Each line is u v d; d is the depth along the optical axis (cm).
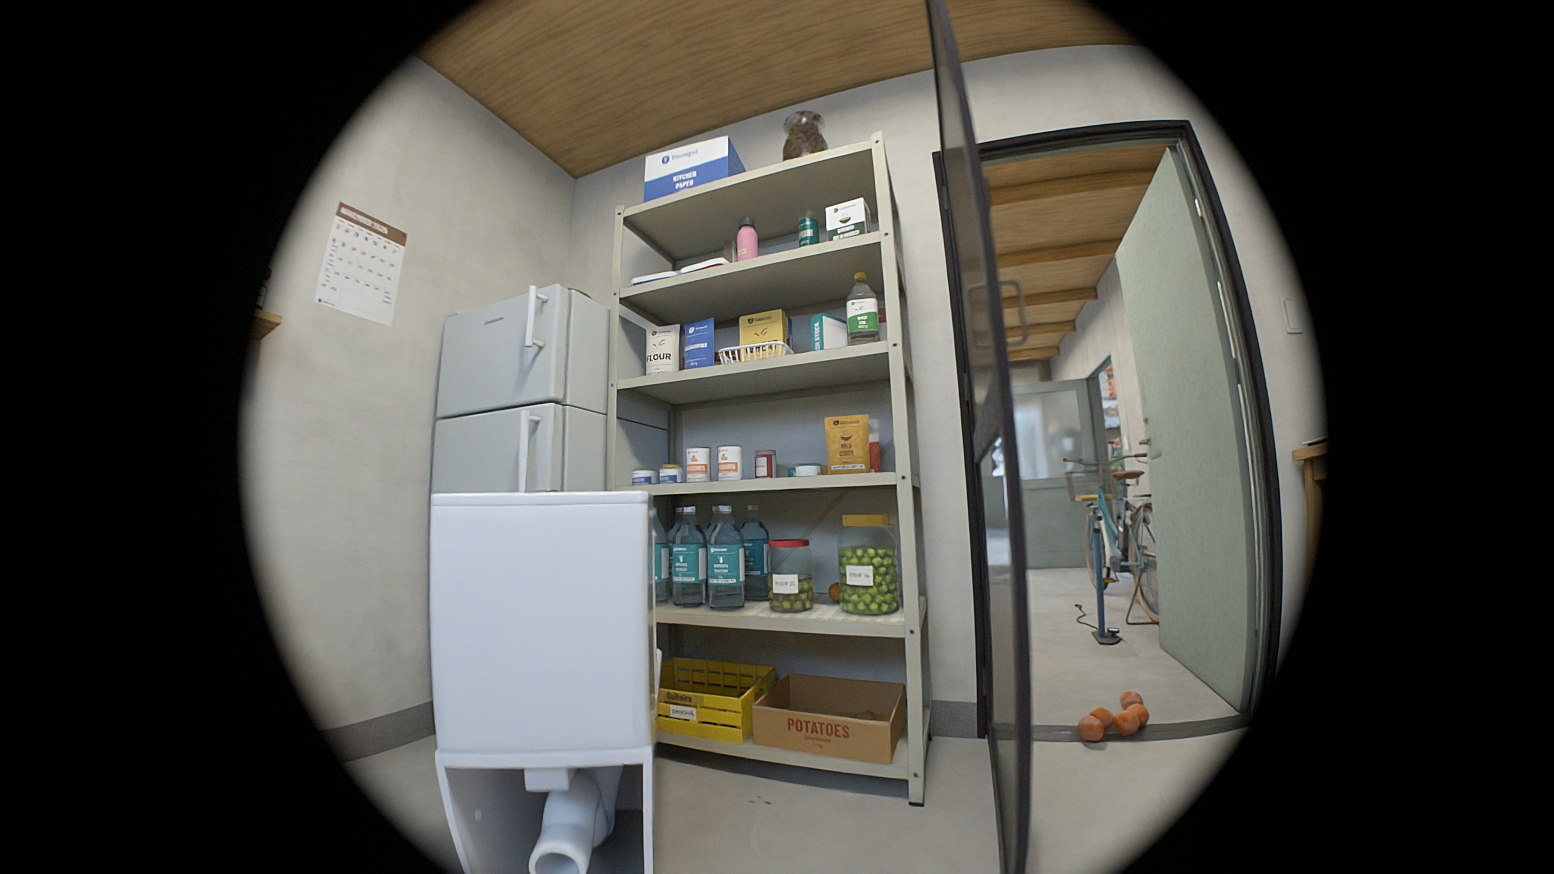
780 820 104.6
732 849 94.1
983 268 71.7
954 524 150.0
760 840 97.2
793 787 119.0
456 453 143.4
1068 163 255.3
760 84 177.0
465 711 64.7
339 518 122.7
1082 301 424.0
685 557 142.5
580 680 68.6
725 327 185.9
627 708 69.3
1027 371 640.6
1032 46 154.0
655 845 94.9
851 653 156.4
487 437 138.8
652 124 195.4
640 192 211.0
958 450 152.1
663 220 168.4
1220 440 144.0
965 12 142.5
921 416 157.3
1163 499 198.6
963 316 150.9
